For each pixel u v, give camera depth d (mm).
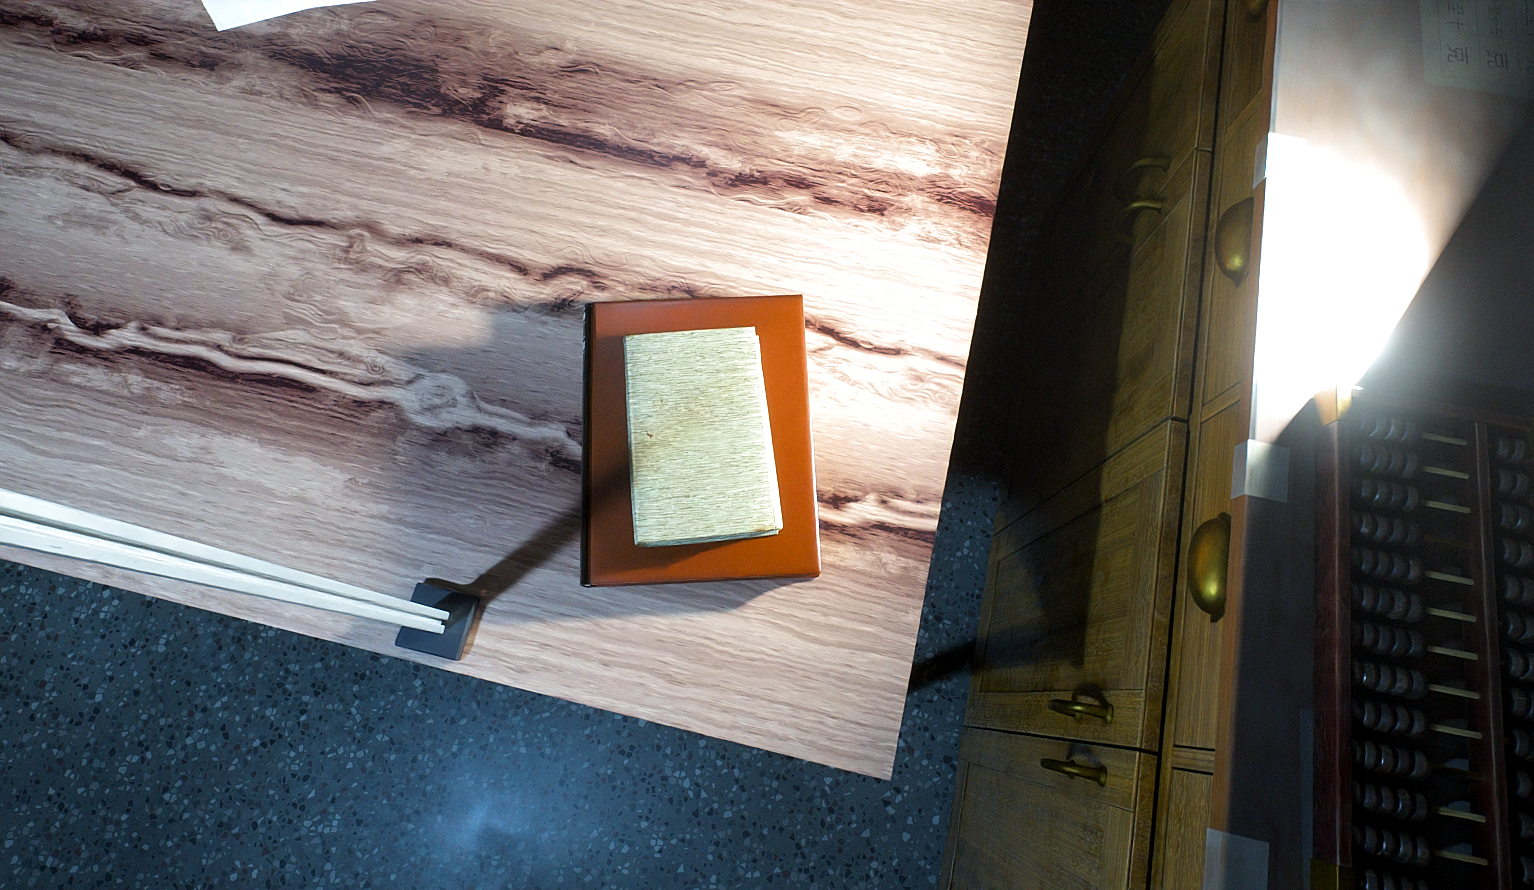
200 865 1483
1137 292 1110
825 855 1504
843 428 863
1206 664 769
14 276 896
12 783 1515
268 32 990
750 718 782
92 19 991
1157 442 929
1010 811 1157
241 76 972
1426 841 605
